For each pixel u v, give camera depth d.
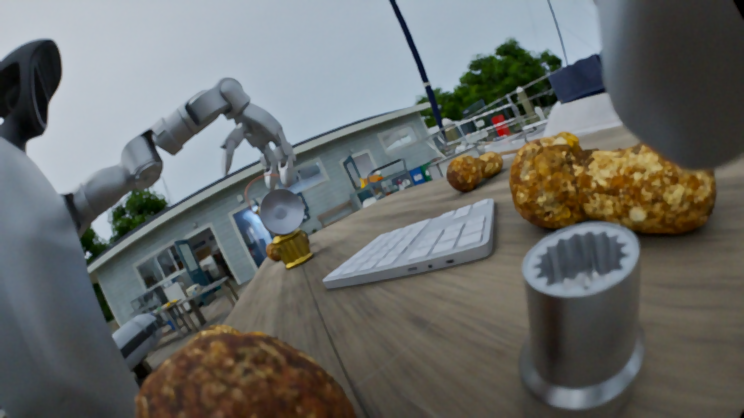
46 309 0.052
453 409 0.053
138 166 0.243
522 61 32.972
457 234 0.167
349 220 0.771
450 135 5.691
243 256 6.957
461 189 0.337
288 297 0.243
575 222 0.096
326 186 7.924
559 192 0.091
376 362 0.091
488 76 28.573
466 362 0.069
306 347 0.127
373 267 0.189
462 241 0.148
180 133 0.284
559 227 0.109
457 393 0.058
